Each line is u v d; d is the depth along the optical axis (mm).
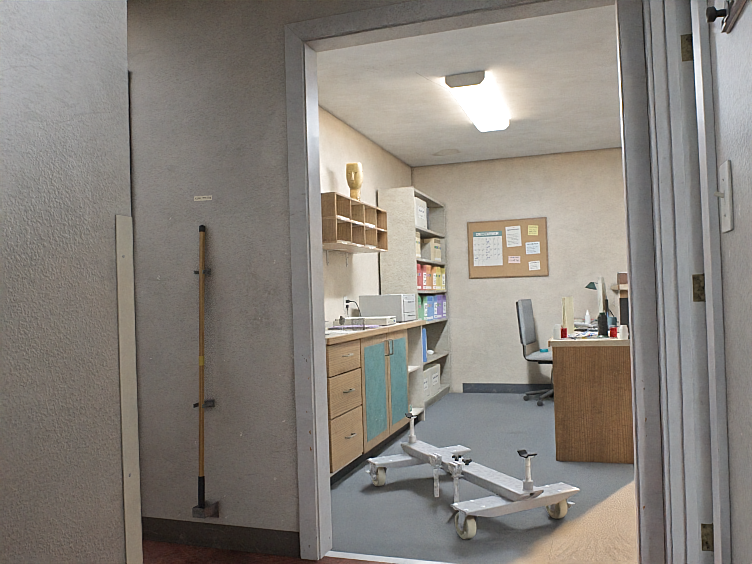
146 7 2881
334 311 4796
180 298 2810
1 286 1117
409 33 2573
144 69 2881
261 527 2677
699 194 2068
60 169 1254
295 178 2618
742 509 1042
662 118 2104
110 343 1369
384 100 4579
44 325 1203
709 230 1159
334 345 3530
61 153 1258
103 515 1327
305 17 2628
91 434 1305
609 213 6370
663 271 2101
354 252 5038
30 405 1165
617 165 6349
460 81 4080
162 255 2842
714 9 953
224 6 2751
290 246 2642
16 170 1155
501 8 2373
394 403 4527
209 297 2763
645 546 2187
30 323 1173
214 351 2753
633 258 2208
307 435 2594
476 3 2386
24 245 1167
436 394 6234
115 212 1398
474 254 6782
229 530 2722
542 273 6559
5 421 1113
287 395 2642
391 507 3200
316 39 2611
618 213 6343
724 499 1146
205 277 2770
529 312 6240
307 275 2598
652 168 2131
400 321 4965
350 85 4227
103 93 1374
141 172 2881
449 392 6838
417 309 5690
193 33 2800
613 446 3862
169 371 2826
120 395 1389
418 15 2457
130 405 1416
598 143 6147
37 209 1198
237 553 2673
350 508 3205
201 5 2788
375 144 5873
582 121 5319
